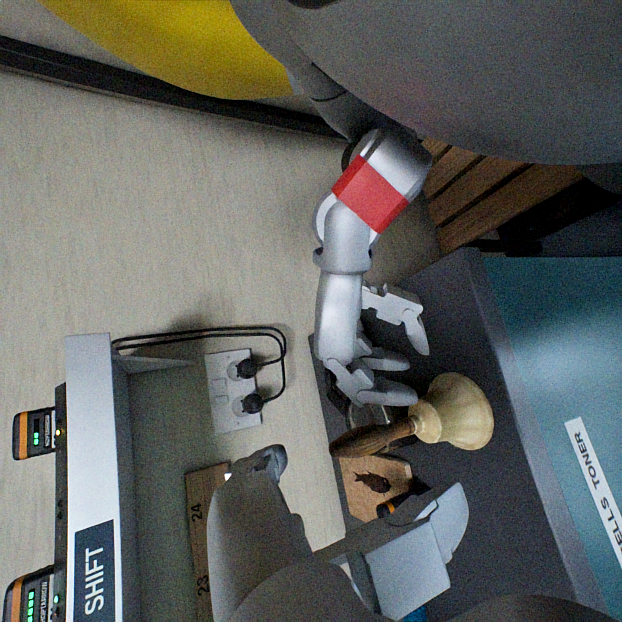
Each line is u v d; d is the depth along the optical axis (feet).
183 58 1.289
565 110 0.299
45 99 1.947
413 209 3.070
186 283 1.987
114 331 1.755
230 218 2.234
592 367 1.235
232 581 0.364
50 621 1.171
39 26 1.738
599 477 1.067
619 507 1.067
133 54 1.274
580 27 0.222
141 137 2.127
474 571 1.121
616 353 1.333
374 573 0.414
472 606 1.147
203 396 1.852
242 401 1.868
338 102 0.862
